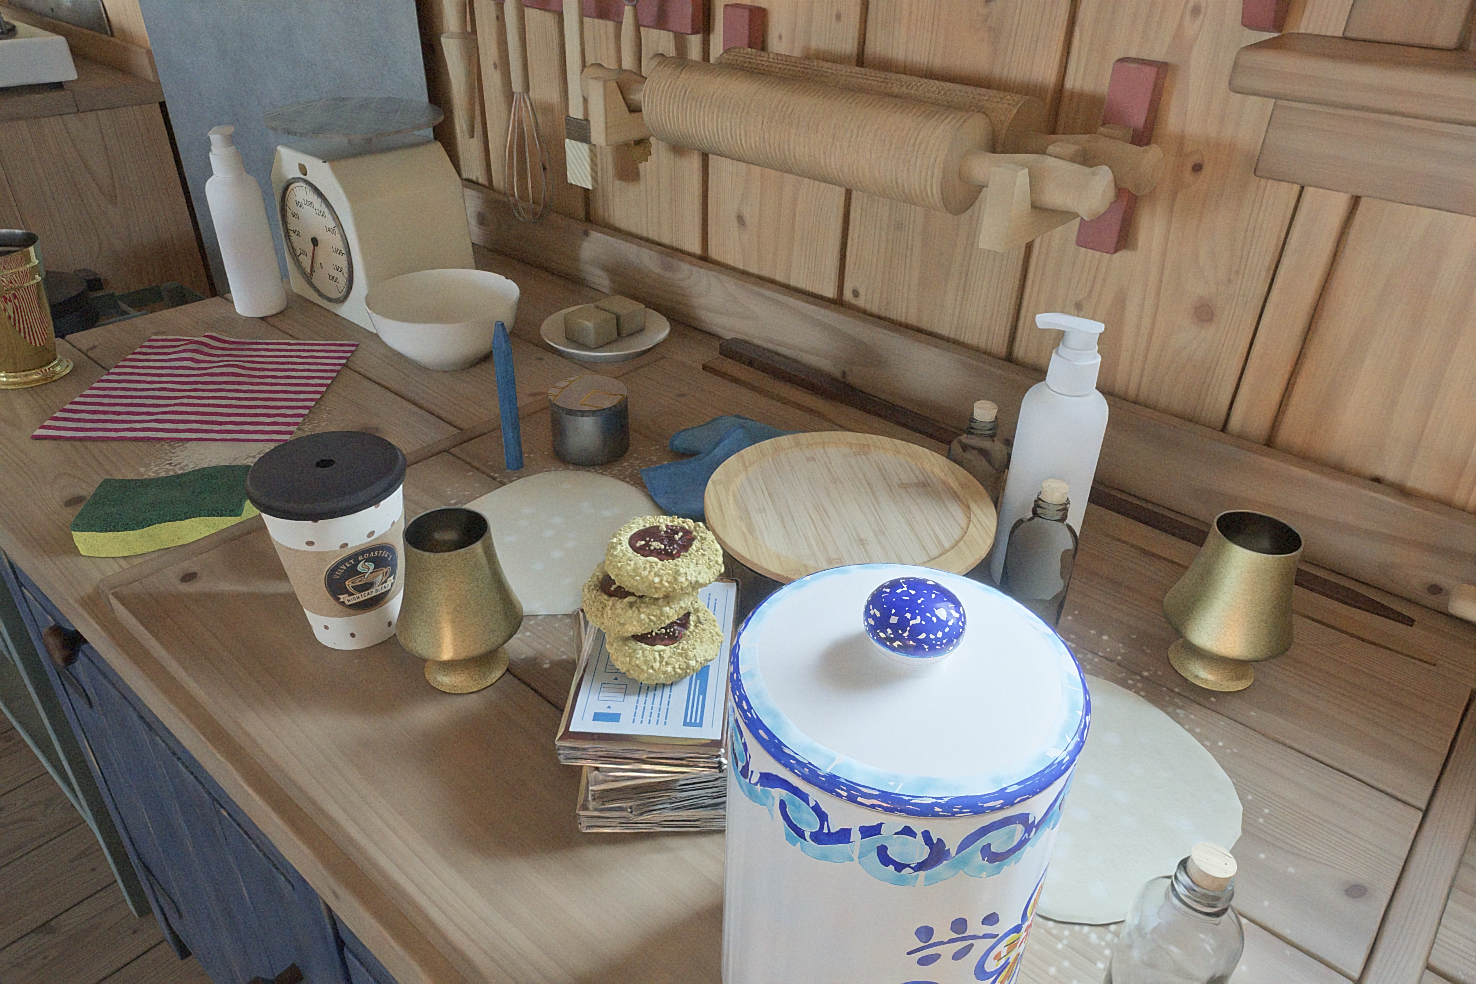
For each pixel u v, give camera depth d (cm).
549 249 118.0
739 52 82.7
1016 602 37.6
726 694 49.2
